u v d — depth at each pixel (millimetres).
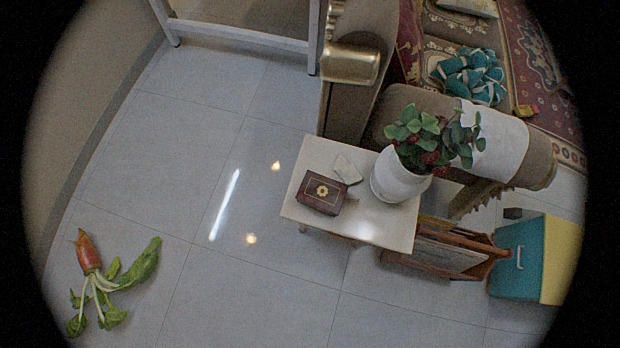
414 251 1064
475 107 777
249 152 1436
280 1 1874
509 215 1298
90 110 1325
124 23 1353
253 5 1856
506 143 706
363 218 754
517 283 993
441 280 1221
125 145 1441
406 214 760
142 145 1442
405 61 822
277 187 1370
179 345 1103
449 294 1198
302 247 1267
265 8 1844
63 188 1258
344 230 741
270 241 1274
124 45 1416
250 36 1443
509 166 731
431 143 470
